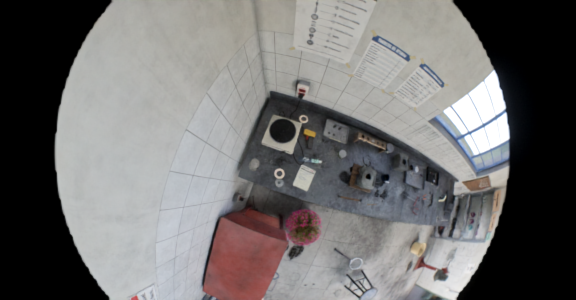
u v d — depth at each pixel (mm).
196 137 465
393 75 493
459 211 1030
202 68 354
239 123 814
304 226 1529
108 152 130
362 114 912
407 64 386
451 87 277
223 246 809
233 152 869
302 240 1405
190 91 351
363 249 1563
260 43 622
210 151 596
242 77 632
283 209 1738
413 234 1549
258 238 835
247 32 470
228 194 996
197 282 636
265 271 767
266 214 1553
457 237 751
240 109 758
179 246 447
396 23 245
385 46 378
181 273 441
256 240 831
